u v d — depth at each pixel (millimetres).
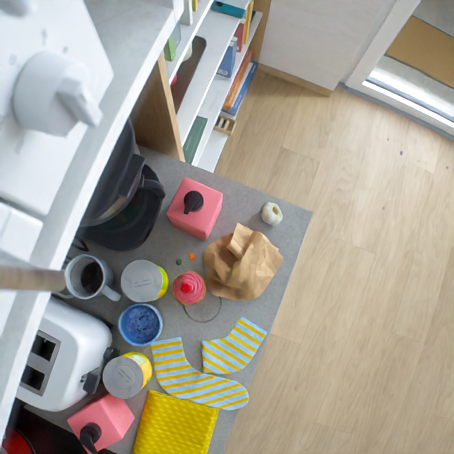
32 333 268
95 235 786
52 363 605
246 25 1297
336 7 1292
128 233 789
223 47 1032
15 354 251
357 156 1830
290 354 1672
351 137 1845
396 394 1646
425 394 1646
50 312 646
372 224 1776
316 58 1639
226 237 828
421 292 1727
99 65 240
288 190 1794
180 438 757
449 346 1685
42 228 267
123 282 715
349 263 1744
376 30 1440
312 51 1603
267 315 810
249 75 1732
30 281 162
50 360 606
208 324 804
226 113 1756
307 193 1793
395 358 1675
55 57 171
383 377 1659
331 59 1602
